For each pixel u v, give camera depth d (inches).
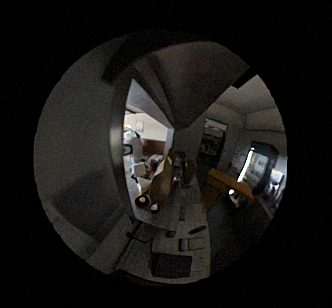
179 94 10.75
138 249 7.30
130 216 8.57
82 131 2.04
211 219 35.97
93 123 2.54
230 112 54.54
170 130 47.30
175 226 10.09
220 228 25.13
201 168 141.56
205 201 47.33
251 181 25.21
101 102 2.43
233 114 53.39
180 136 90.74
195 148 89.10
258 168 24.10
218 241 15.53
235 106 41.38
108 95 2.60
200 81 5.38
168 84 8.06
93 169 3.16
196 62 2.39
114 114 3.63
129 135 28.09
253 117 26.48
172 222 11.03
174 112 23.40
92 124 2.50
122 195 6.38
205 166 156.42
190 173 43.44
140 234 11.65
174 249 7.99
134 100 7.96
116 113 3.75
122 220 6.58
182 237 11.35
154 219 11.47
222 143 77.82
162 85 8.55
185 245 8.45
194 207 22.01
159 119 21.17
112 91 2.68
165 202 16.26
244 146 49.36
